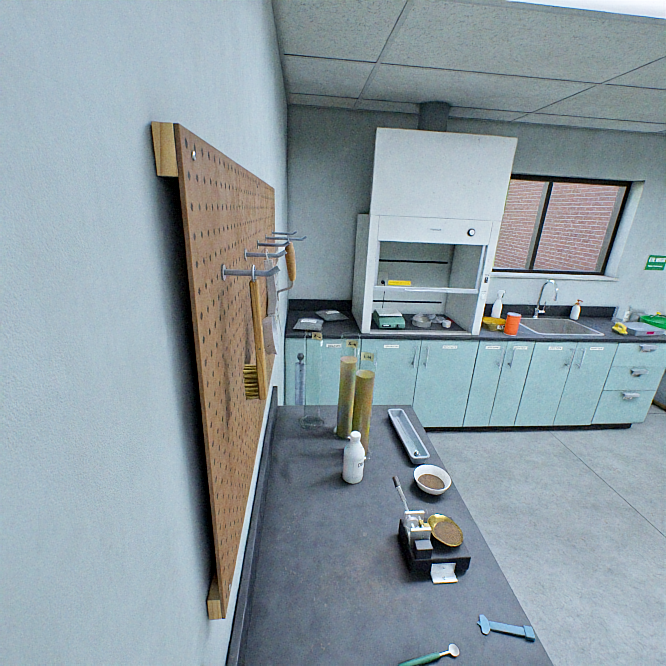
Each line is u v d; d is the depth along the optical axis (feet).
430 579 2.816
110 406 0.750
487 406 9.346
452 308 9.769
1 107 0.470
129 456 0.836
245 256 1.974
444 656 2.329
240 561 2.460
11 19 0.484
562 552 6.418
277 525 3.225
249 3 2.528
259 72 3.135
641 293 10.875
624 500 7.698
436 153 7.168
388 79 6.446
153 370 0.966
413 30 4.677
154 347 0.971
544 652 2.377
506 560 6.216
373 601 2.636
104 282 0.721
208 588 1.591
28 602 0.529
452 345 8.619
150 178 0.931
